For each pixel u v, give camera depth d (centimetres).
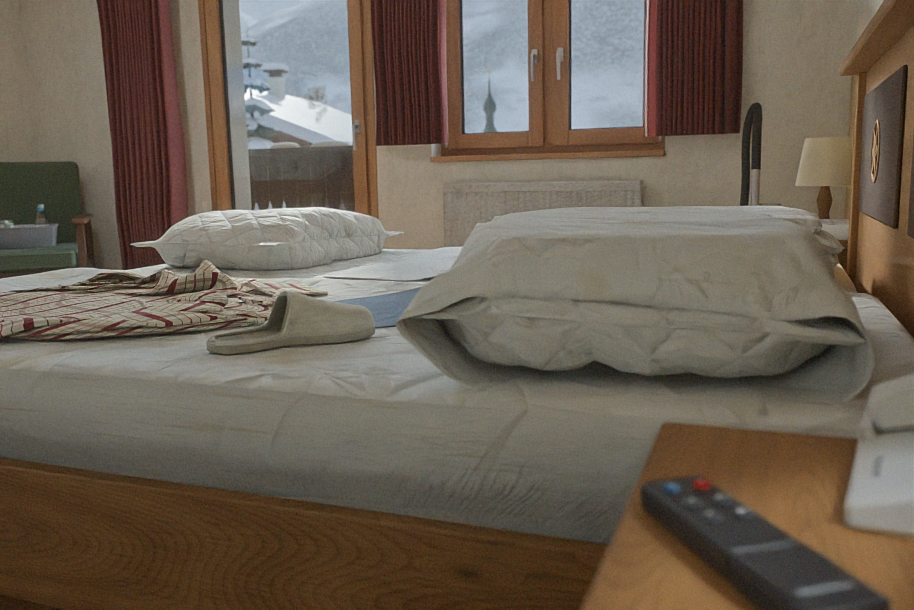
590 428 83.9
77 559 109.7
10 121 506.8
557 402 88.6
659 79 369.8
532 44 408.9
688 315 90.2
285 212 237.7
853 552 48.1
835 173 267.6
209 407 99.4
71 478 107.9
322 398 96.2
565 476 83.6
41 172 486.4
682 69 366.5
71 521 109.1
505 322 95.0
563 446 83.8
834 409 80.9
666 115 371.3
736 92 364.7
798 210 203.7
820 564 42.6
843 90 352.5
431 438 88.6
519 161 409.1
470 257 99.6
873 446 59.7
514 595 86.8
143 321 133.9
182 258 232.3
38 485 110.3
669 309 90.8
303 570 96.4
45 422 107.4
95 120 501.6
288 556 96.9
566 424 85.0
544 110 413.8
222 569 100.8
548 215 135.5
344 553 93.9
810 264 90.3
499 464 85.7
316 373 104.8
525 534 87.5
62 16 498.7
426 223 432.4
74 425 105.6
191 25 466.4
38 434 108.9
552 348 94.9
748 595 42.7
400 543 91.0
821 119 357.3
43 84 512.1
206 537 101.0
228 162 471.5
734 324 89.1
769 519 52.9
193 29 466.3
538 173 406.5
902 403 60.7
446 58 426.2
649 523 52.7
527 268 94.6
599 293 92.2
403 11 410.2
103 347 127.0
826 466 62.0
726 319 89.2
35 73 513.1
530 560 85.5
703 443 67.8
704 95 365.7
